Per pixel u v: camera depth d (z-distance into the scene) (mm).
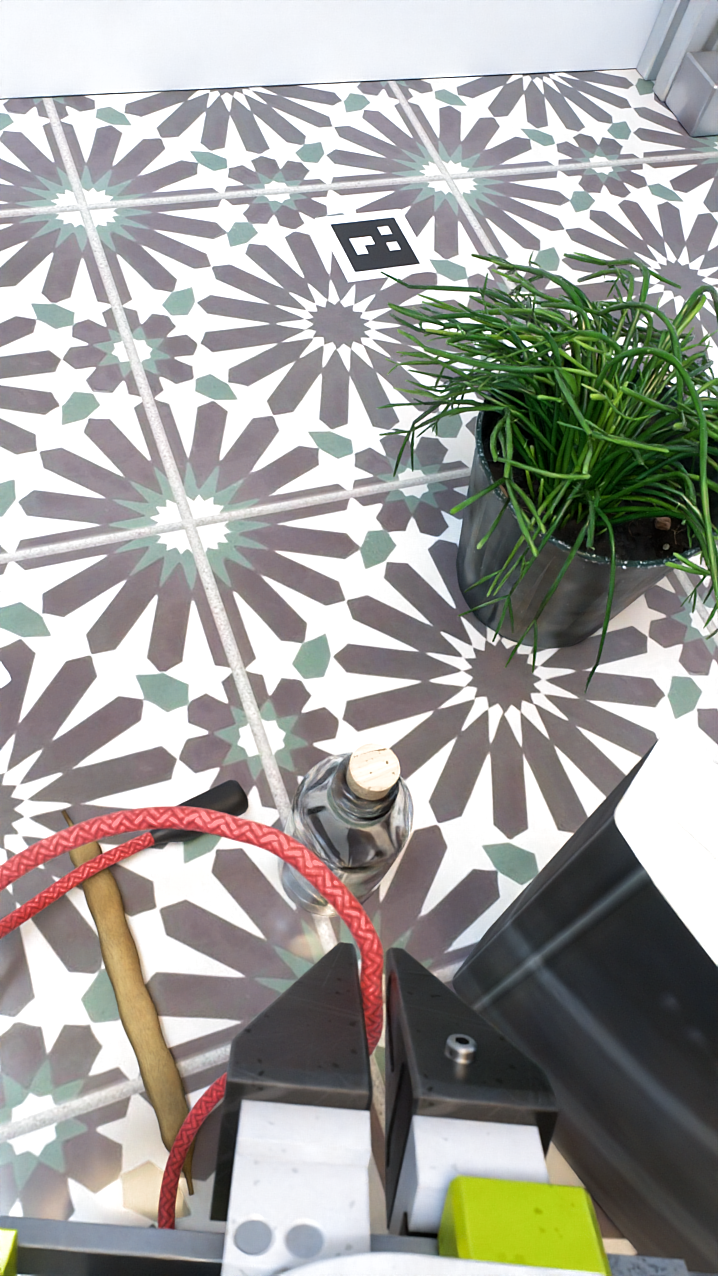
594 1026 258
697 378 380
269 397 485
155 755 382
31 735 378
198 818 219
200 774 381
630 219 608
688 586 469
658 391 388
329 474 467
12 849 355
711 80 638
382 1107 333
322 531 449
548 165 622
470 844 385
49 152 549
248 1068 172
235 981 345
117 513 436
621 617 453
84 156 553
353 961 221
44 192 532
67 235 518
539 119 646
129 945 335
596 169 629
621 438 319
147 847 355
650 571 363
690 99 657
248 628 417
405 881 373
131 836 365
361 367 506
